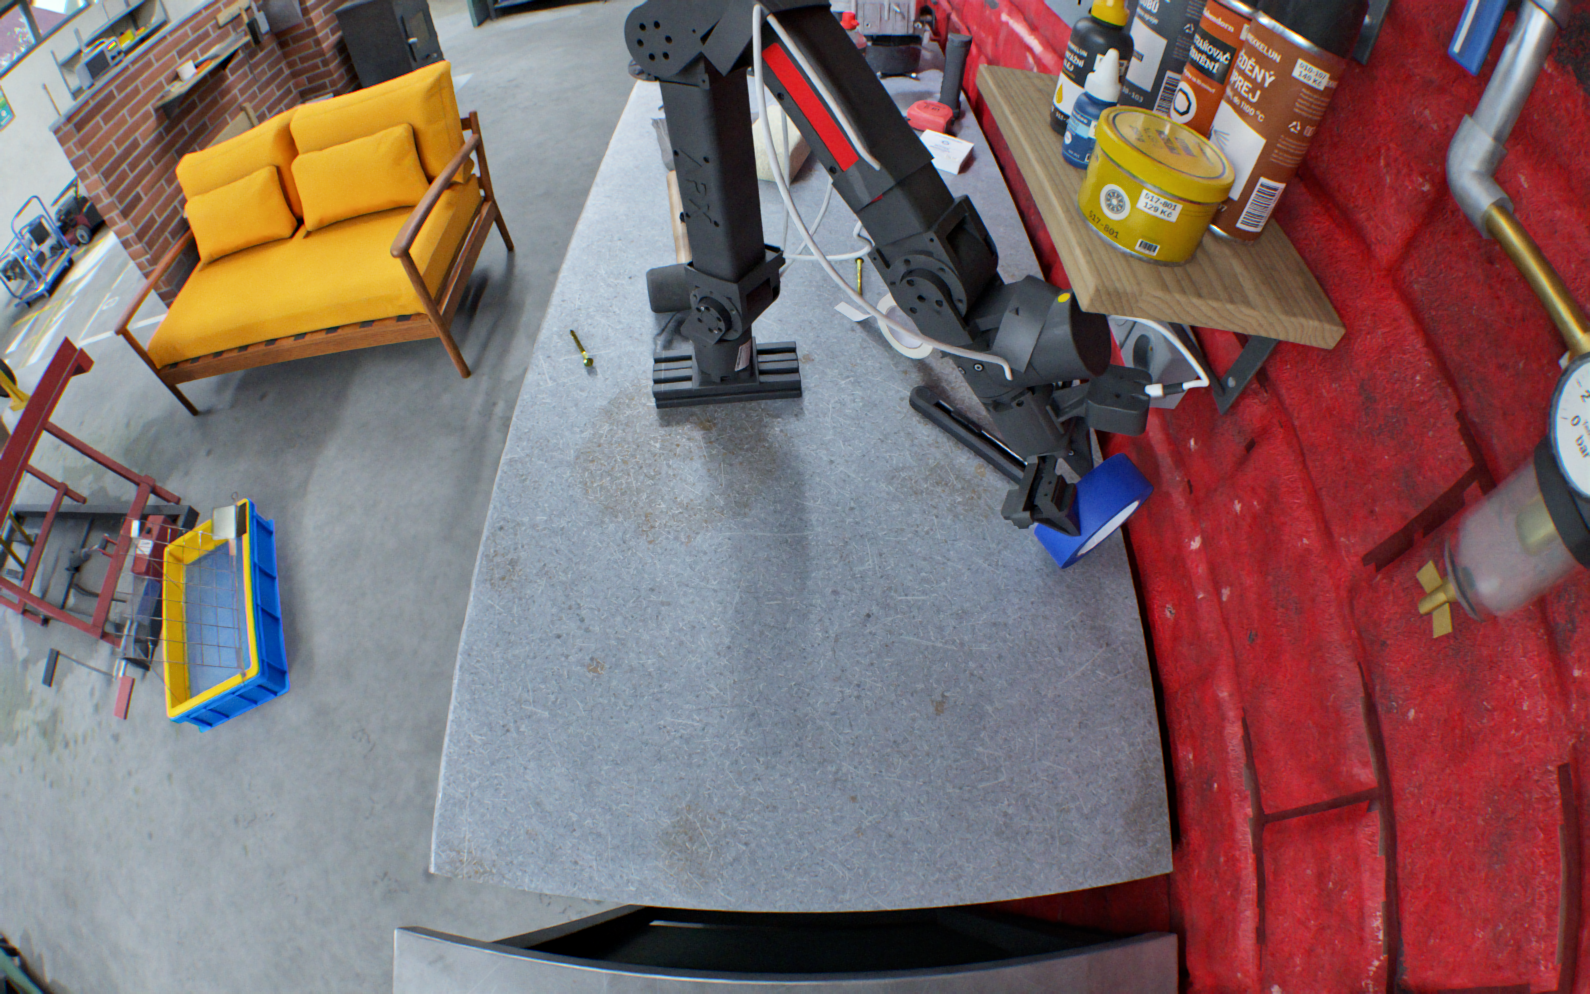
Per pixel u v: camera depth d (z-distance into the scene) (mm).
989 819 497
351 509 1685
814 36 327
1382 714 278
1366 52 220
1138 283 311
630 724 542
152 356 1600
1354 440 320
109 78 1277
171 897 1068
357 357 1991
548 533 634
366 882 1186
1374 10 196
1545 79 95
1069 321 377
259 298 1599
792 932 1064
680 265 744
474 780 513
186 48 1676
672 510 646
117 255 2719
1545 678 156
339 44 2588
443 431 1816
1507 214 132
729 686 560
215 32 1823
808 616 592
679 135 436
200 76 1699
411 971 419
